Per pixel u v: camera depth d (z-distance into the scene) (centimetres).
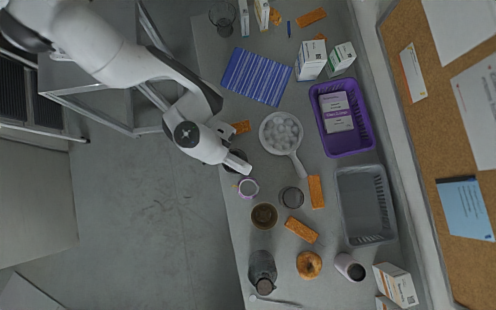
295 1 114.2
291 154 101.7
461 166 65.3
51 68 107.5
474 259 66.3
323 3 114.0
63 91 108.4
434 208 78.7
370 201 102.9
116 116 202.7
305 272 96.7
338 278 99.4
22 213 146.5
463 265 70.6
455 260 73.4
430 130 74.1
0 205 133.7
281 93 107.5
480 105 56.4
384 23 84.8
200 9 213.9
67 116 202.9
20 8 52.9
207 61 110.8
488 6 49.9
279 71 108.8
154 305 184.8
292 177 104.4
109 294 185.9
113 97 204.7
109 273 187.8
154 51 64.5
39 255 152.0
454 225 71.1
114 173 197.1
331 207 102.8
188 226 191.9
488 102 54.3
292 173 104.6
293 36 112.1
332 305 98.1
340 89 107.8
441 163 72.2
